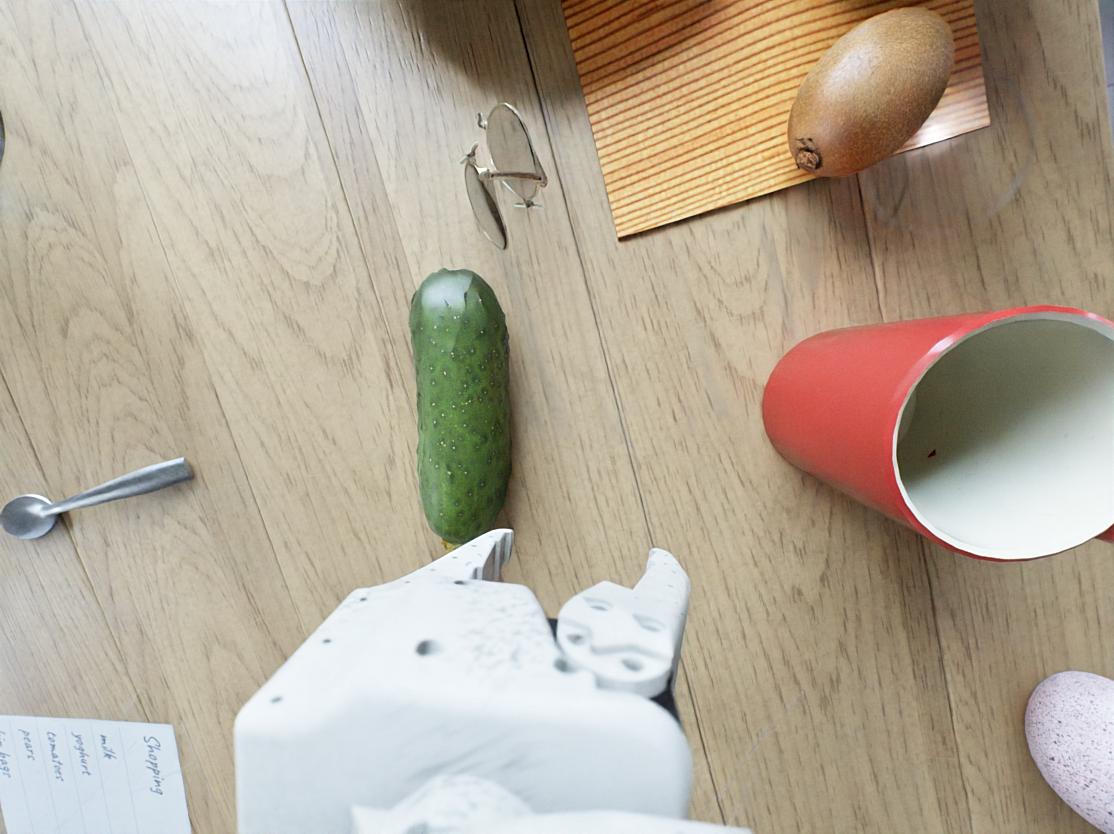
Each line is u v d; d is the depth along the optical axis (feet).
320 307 0.784
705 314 0.734
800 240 0.706
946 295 0.700
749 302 0.725
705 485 0.775
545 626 0.233
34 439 0.867
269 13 0.720
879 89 0.524
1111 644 0.758
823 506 0.764
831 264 0.707
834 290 0.712
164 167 0.770
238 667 0.906
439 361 0.624
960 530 0.496
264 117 0.744
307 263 0.774
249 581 0.875
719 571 0.795
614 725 0.178
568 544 0.811
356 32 0.714
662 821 0.165
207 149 0.760
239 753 0.194
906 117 0.541
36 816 1.005
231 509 0.855
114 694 0.940
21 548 0.906
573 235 0.735
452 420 0.634
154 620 0.905
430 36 0.706
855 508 0.760
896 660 0.793
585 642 0.232
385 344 0.784
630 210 0.712
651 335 0.745
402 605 0.244
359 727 0.187
